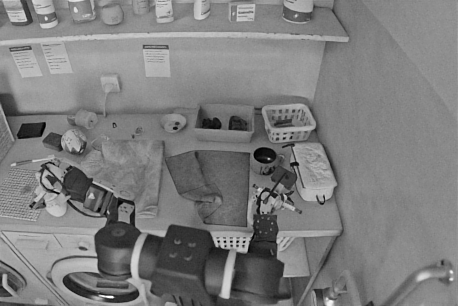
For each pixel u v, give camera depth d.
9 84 1.385
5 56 1.283
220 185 1.191
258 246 0.879
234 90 1.435
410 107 0.672
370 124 0.879
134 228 0.723
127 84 1.407
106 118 1.449
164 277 0.625
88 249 1.150
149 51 1.295
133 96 1.453
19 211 1.084
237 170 1.241
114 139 1.354
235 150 1.318
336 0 1.116
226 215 1.102
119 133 1.380
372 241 0.853
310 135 1.386
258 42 1.272
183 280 0.617
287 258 1.451
